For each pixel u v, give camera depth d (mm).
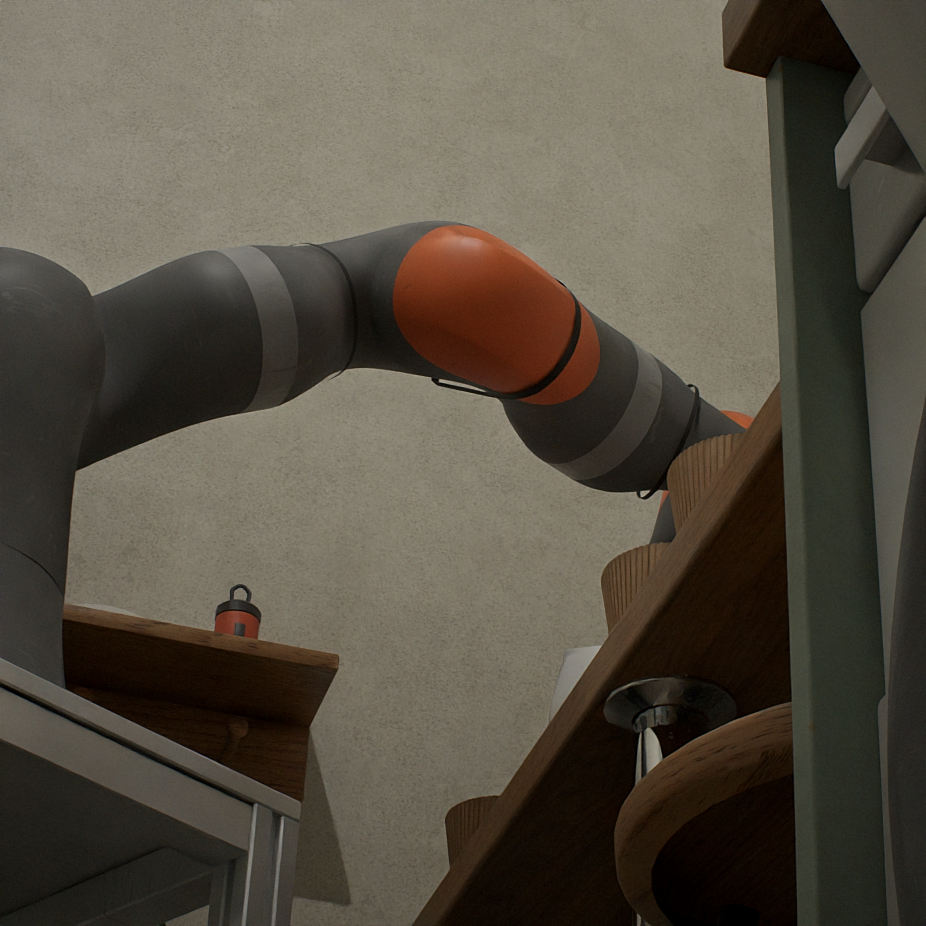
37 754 1436
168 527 2397
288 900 1538
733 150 2929
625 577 1672
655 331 2726
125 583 2347
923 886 691
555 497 2554
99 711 1484
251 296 1858
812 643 882
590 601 2491
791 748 1101
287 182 2696
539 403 2017
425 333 1953
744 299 2793
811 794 846
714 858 1268
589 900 1822
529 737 2378
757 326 2775
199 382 1852
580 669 1736
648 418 2096
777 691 1539
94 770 1465
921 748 718
